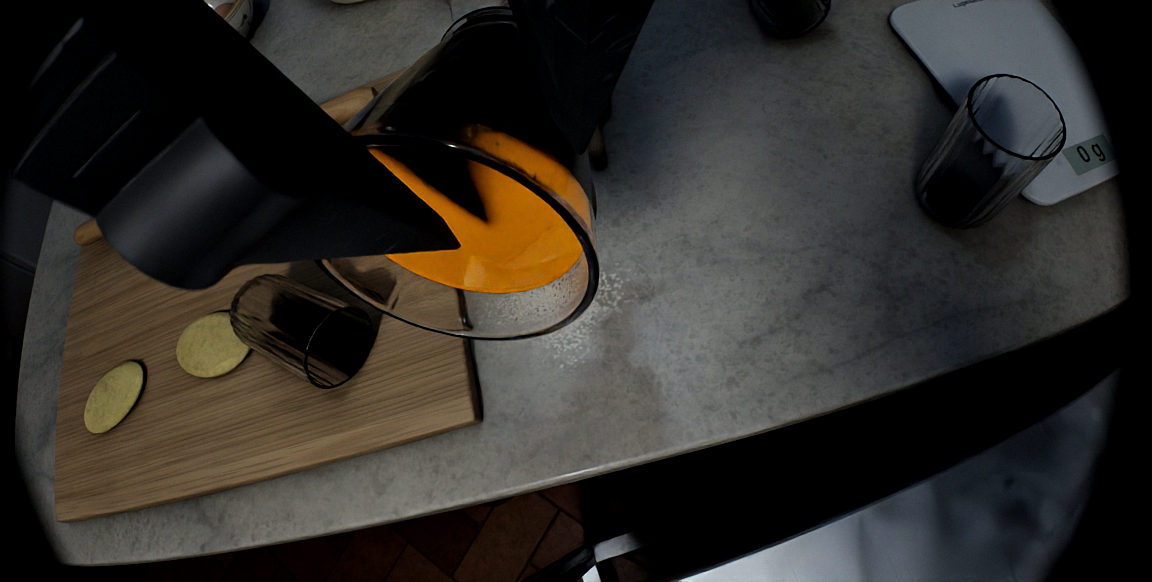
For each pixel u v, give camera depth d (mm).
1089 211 320
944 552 267
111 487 413
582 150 126
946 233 344
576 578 815
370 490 375
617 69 101
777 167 394
